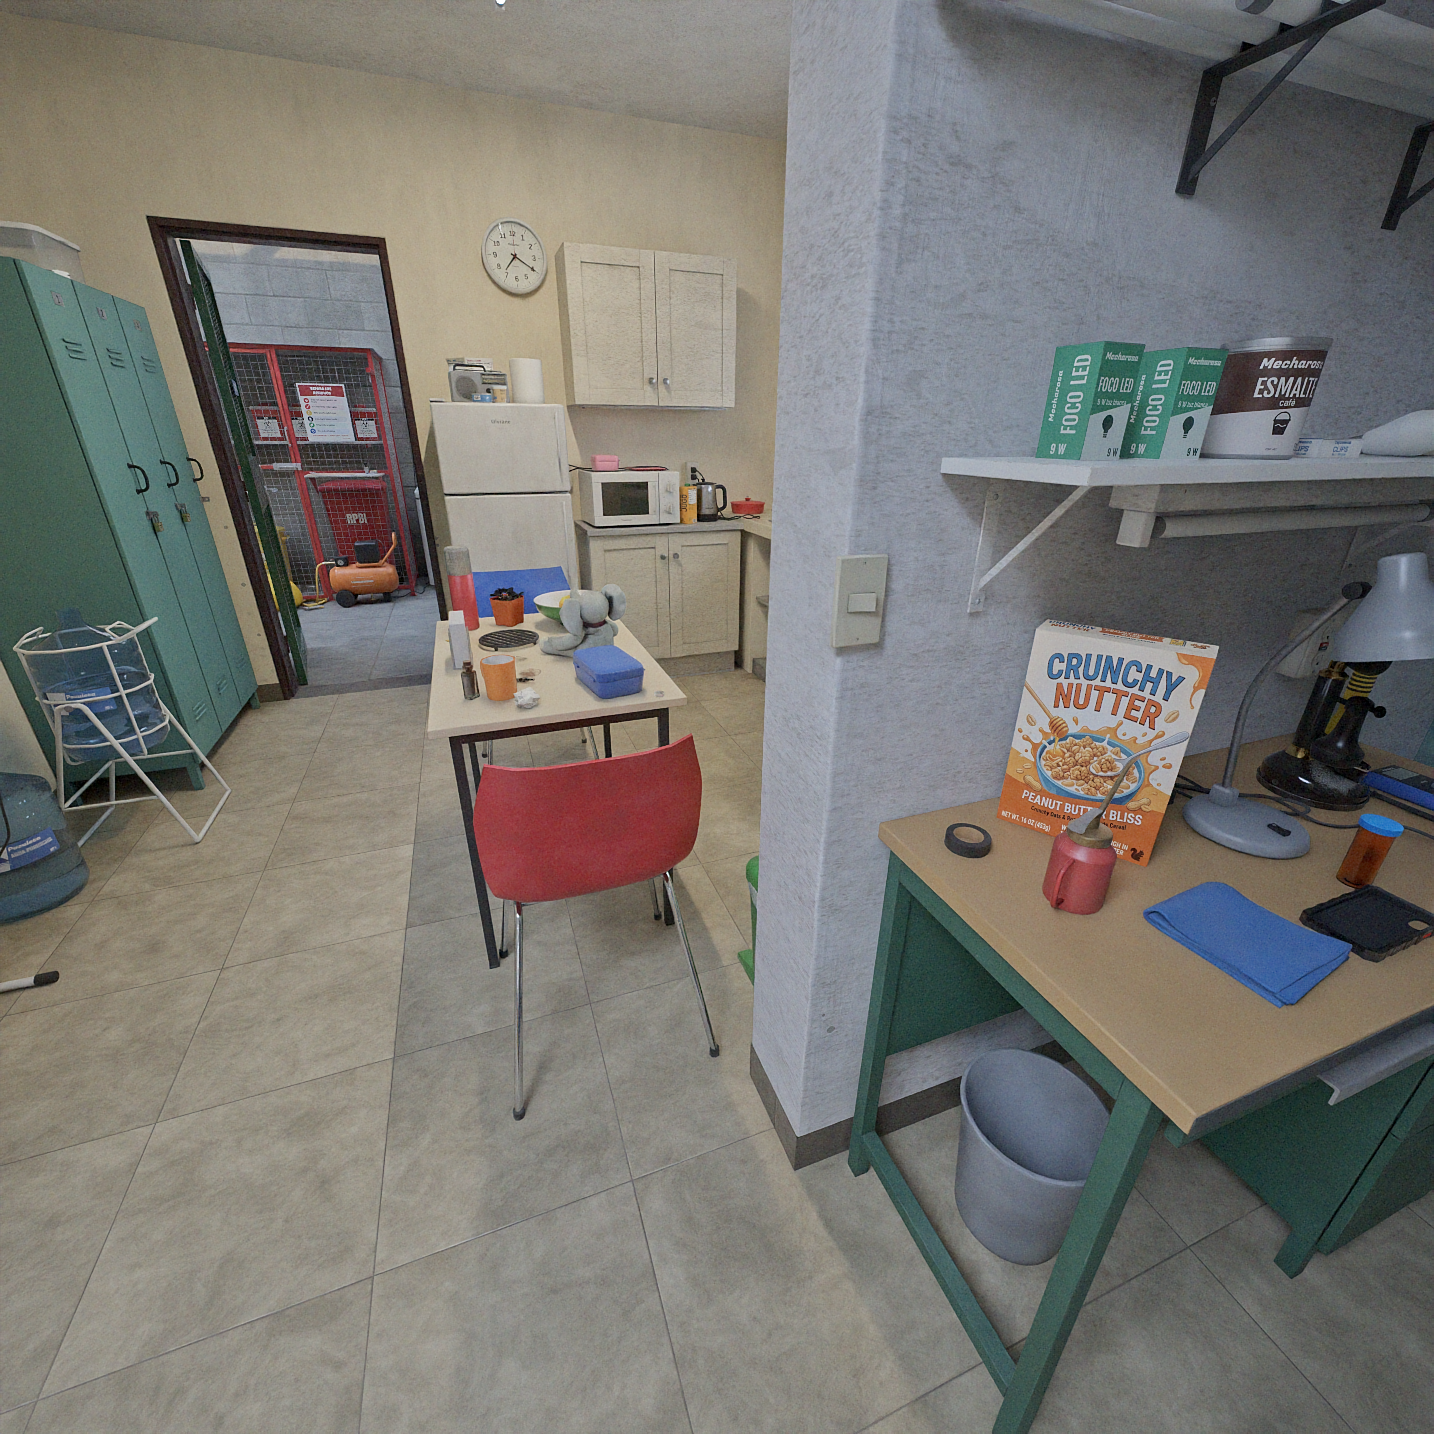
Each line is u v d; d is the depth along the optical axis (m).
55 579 2.230
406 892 2.068
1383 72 0.735
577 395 3.175
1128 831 0.899
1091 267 0.774
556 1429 0.960
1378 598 0.774
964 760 1.021
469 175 2.953
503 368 3.282
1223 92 0.748
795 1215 1.224
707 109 3.003
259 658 3.398
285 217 2.795
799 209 0.802
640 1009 1.657
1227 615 1.106
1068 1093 1.199
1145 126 0.732
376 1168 1.297
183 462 2.861
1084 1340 1.059
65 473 2.136
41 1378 1.008
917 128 0.651
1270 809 0.995
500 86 2.815
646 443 3.657
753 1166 1.305
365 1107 1.413
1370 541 1.129
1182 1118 0.586
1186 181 0.770
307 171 2.764
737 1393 0.998
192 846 2.286
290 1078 1.475
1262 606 1.130
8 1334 1.056
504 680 1.571
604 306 3.078
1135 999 0.690
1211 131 0.761
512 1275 1.134
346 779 2.729
